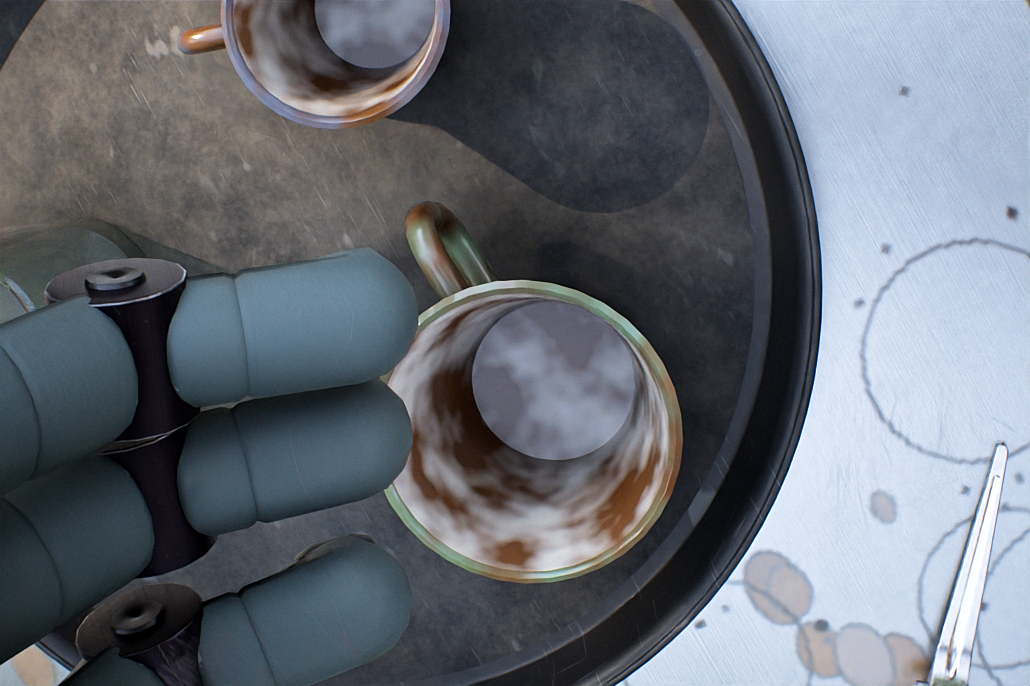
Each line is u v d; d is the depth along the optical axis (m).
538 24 0.480
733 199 0.483
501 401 0.500
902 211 0.480
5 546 0.153
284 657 0.172
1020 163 0.472
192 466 0.169
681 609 0.491
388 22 0.481
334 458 0.173
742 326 0.490
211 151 0.503
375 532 0.521
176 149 0.504
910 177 0.478
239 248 0.508
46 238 0.517
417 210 0.449
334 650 0.174
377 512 0.519
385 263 0.165
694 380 0.495
